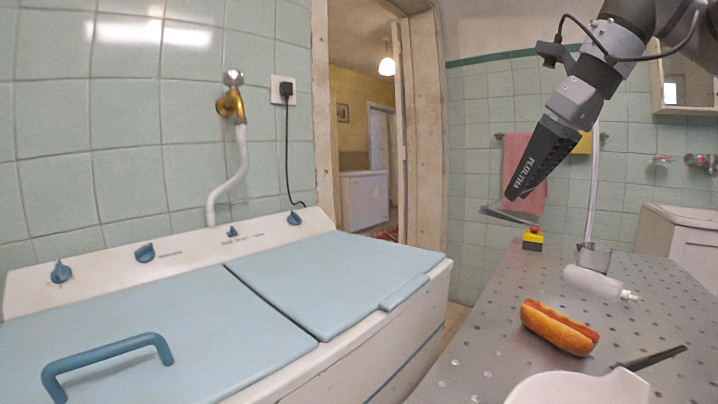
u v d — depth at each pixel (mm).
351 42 2890
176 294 347
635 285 410
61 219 321
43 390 120
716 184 534
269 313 313
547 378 220
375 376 333
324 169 807
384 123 5216
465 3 1226
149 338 187
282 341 257
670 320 267
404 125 1675
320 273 428
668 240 534
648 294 362
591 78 182
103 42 324
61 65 275
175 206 501
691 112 538
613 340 282
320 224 699
